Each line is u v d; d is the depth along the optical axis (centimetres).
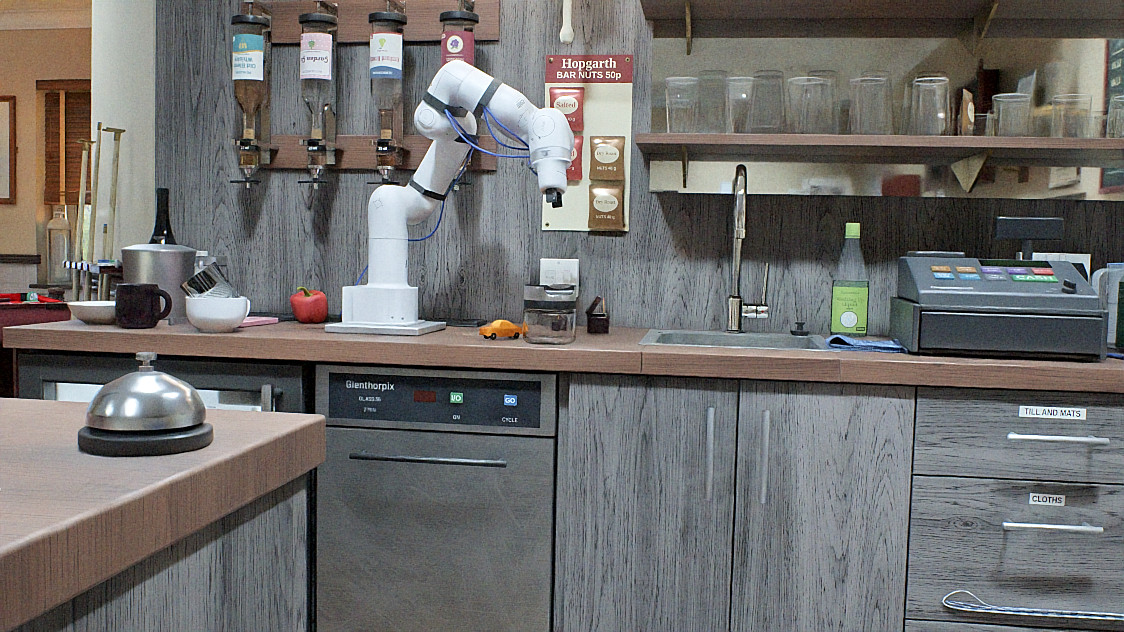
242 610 70.0
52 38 631.1
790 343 217.5
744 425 178.4
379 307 204.4
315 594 200.7
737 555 180.0
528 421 184.8
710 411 175.0
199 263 231.4
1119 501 169.7
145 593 57.6
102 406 64.3
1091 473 170.2
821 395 176.1
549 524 185.9
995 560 173.4
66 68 630.9
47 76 633.2
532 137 192.8
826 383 175.9
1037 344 176.9
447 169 214.7
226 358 199.5
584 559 184.2
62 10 618.8
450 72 198.3
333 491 191.8
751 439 178.4
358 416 189.6
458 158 214.1
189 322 216.2
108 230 269.5
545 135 191.4
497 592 188.2
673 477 180.9
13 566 44.5
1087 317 175.2
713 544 180.6
